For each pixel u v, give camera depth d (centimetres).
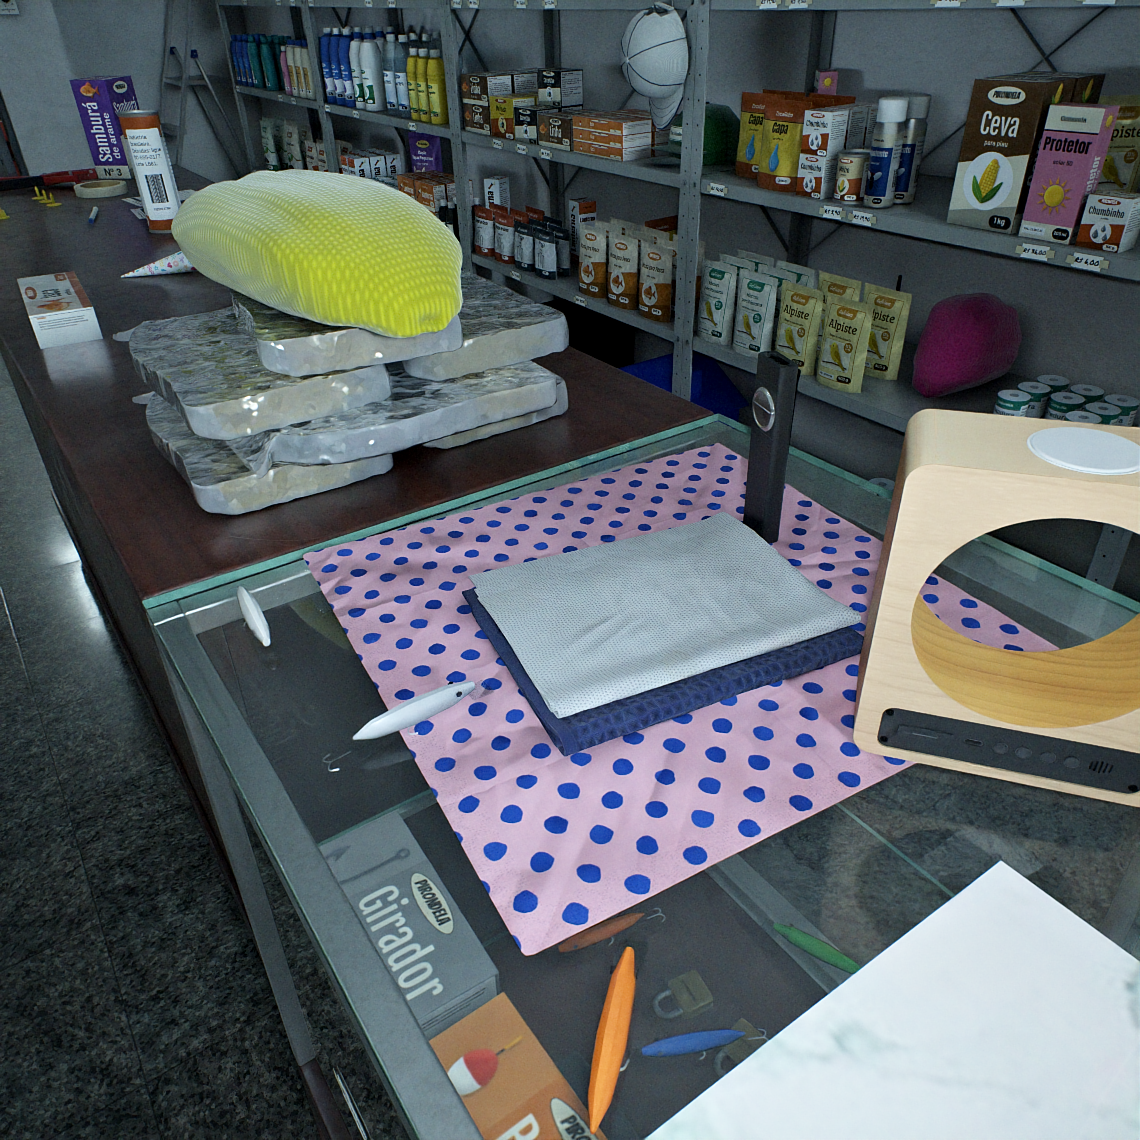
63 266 146.1
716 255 273.5
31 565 244.7
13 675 205.0
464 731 52.4
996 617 60.2
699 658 54.4
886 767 49.1
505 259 301.9
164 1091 126.6
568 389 96.8
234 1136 121.4
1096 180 148.3
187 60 475.0
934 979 38.7
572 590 62.0
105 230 167.8
